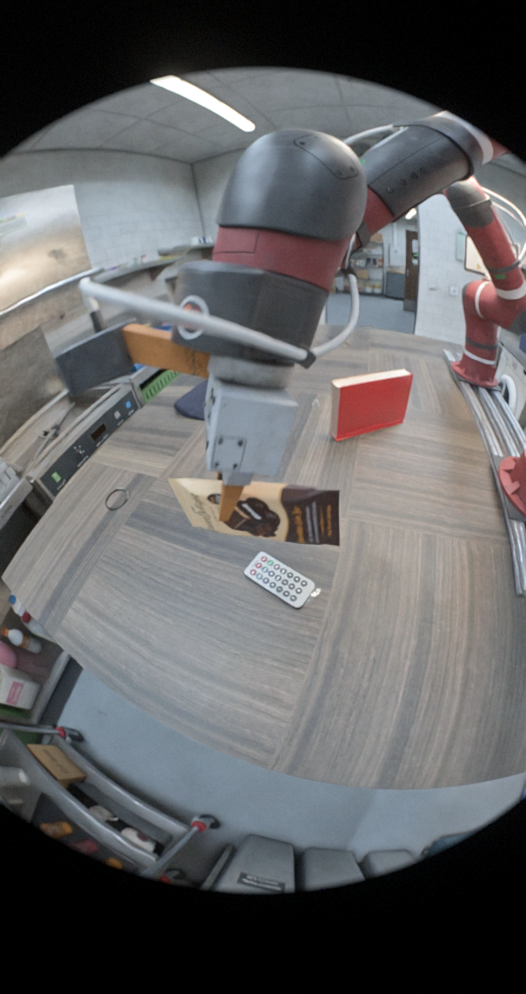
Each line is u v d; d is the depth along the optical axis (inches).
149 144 32.22
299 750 9.55
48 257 20.95
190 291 4.64
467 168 3.34
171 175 53.01
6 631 30.38
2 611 41.88
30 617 32.89
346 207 3.78
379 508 19.94
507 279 13.41
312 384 34.49
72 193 17.31
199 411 31.67
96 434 39.19
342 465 23.61
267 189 3.46
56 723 30.42
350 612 14.95
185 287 4.69
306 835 15.79
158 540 20.45
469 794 12.78
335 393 22.91
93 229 42.70
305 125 31.05
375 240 199.04
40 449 37.71
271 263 4.67
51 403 48.29
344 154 2.77
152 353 6.40
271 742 10.07
